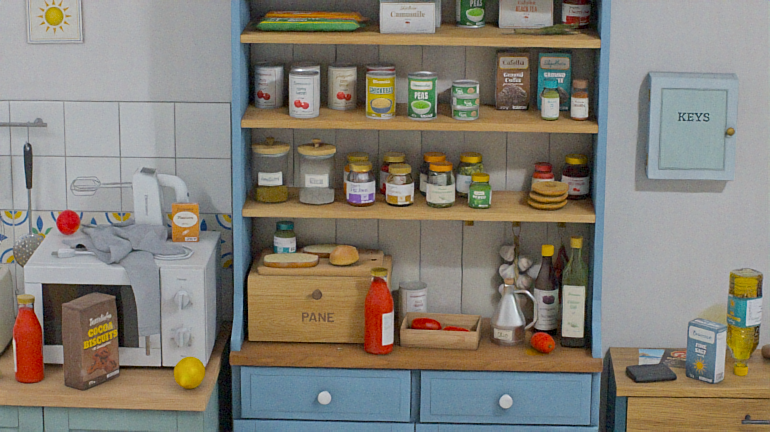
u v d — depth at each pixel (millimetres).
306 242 5432
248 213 5174
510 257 5361
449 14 5258
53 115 5385
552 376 5147
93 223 5455
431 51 5285
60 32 5326
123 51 5342
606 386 5527
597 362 5119
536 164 5295
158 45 5334
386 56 5293
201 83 5356
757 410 5183
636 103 5321
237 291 5225
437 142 5347
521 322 5233
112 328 5022
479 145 5345
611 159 5363
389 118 5133
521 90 5226
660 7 5253
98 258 5124
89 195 5273
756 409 5182
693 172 5285
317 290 5174
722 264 5424
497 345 5241
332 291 5200
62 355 5114
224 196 5423
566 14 5168
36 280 5066
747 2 5240
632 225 5407
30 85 5376
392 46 5285
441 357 5147
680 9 5252
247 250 5324
